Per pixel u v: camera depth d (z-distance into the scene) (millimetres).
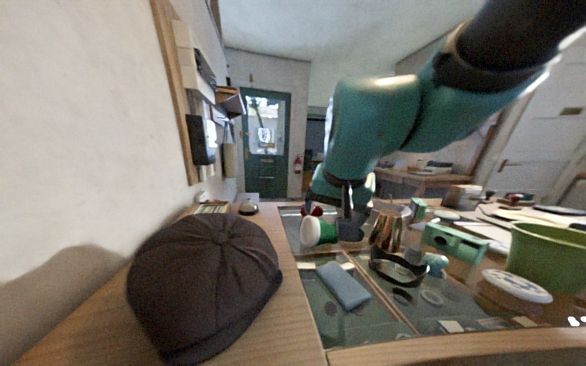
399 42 2567
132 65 466
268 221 606
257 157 3427
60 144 297
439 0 1937
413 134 182
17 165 253
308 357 233
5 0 264
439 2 1960
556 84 1864
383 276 363
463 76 136
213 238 283
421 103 171
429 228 504
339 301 301
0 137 242
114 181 386
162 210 556
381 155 205
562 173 2249
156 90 559
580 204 2258
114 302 303
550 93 1885
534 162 2144
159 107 567
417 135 180
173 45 663
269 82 3066
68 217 303
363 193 249
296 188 3805
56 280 291
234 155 1485
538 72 132
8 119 249
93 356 237
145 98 503
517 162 2102
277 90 3113
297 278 356
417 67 2779
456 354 255
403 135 177
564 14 106
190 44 685
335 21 2160
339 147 194
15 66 261
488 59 128
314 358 232
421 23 2230
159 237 286
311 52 2807
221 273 256
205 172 875
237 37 2555
